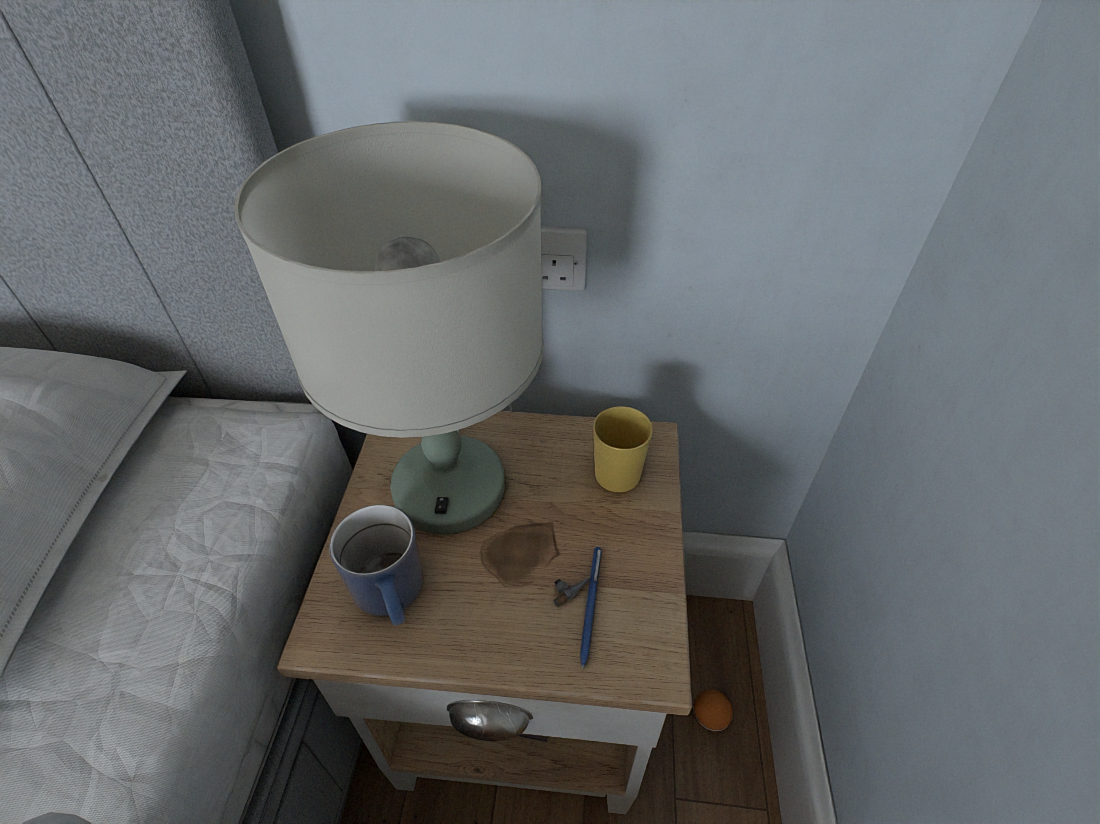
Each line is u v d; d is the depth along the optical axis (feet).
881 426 2.748
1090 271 1.659
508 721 2.415
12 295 2.720
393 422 1.893
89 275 2.604
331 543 2.218
